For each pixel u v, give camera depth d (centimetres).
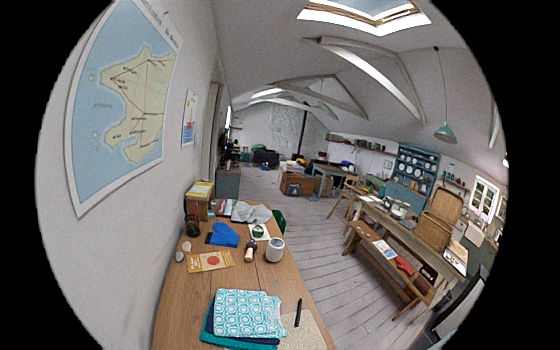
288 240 187.8
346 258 159.8
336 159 621.9
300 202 313.2
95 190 12.9
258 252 66.8
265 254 66.3
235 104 400.8
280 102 436.4
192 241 63.2
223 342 22.3
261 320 31.9
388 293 95.5
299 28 80.2
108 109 13.3
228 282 47.0
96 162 12.9
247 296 40.7
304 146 665.8
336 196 366.4
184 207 77.2
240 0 36.3
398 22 40.8
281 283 50.9
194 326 25.5
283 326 32.1
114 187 19.3
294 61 169.0
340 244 188.2
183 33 28.8
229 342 23.0
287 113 596.8
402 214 118.6
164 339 15.9
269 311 36.0
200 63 59.9
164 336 17.0
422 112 161.0
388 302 83.8
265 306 37.7
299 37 97.7
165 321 22.4
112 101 13.7
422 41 44.2
